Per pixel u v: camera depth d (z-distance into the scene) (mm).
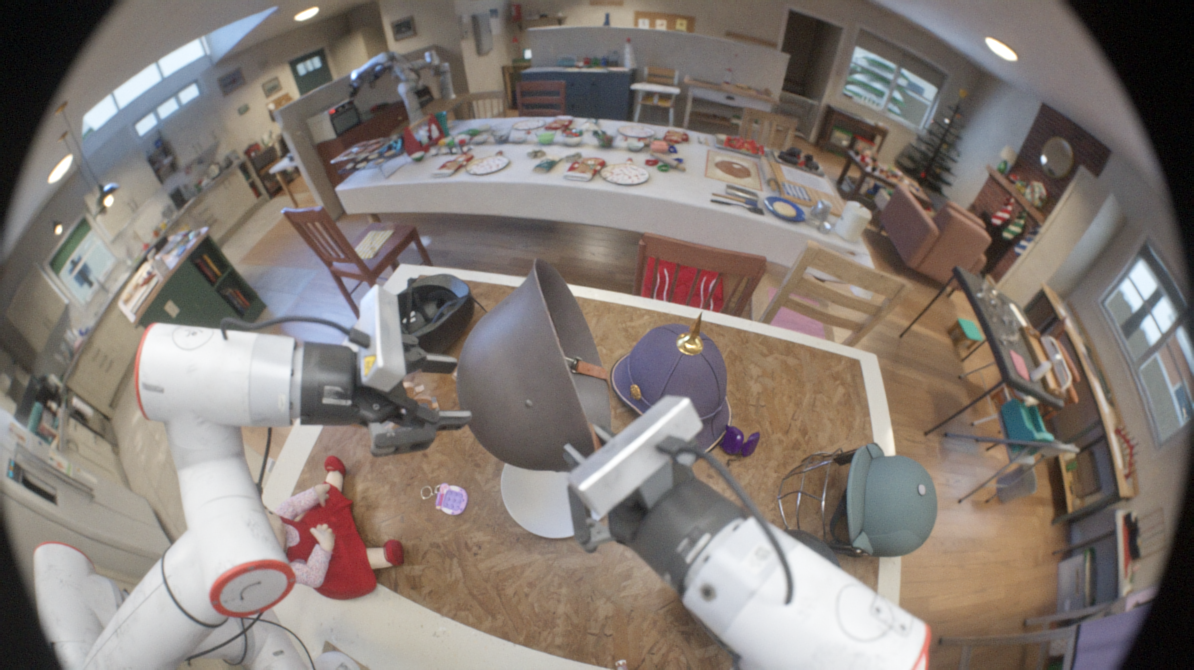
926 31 1527
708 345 614
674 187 1313
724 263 920
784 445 734
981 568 953
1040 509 999
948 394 1592
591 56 2754
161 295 1088
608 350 884
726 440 710
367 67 1824
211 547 123
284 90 2934
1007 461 1268
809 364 858
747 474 702
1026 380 821
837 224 1183
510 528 649
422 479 699
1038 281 1382
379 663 468
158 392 115
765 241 1278
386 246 1629
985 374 1675
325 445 733
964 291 1197
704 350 604
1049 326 1434
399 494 678
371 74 1988
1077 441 960
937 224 1737
